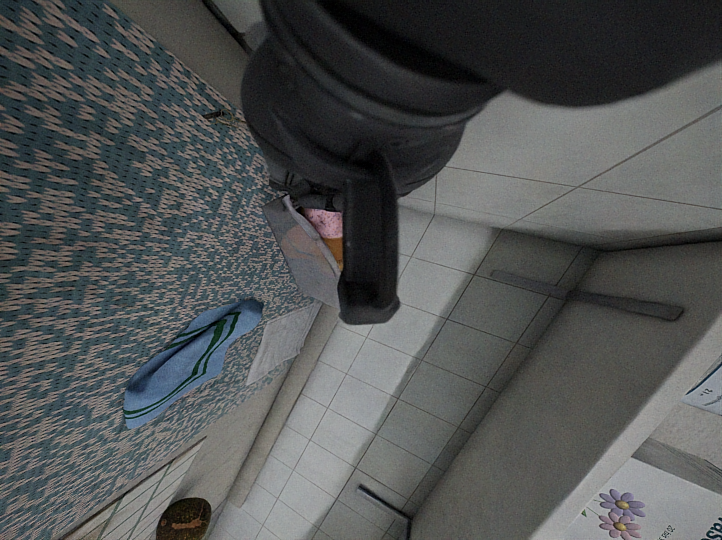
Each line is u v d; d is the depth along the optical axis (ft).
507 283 1.464
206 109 0.505
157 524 1.256
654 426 0.705
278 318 1.269
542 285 1.377
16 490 0.557
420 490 1.662
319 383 1.907
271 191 0.782
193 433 1.115
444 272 1.582
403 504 1.703
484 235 1.500
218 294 0.807
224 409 1.267
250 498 2.164
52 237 0.403
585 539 0.909
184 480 1.280
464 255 1.540
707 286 0.724
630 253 1.089
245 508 2.186
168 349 0.711
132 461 0.850
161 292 0.624
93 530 0.844
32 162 0.348
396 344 1.697
